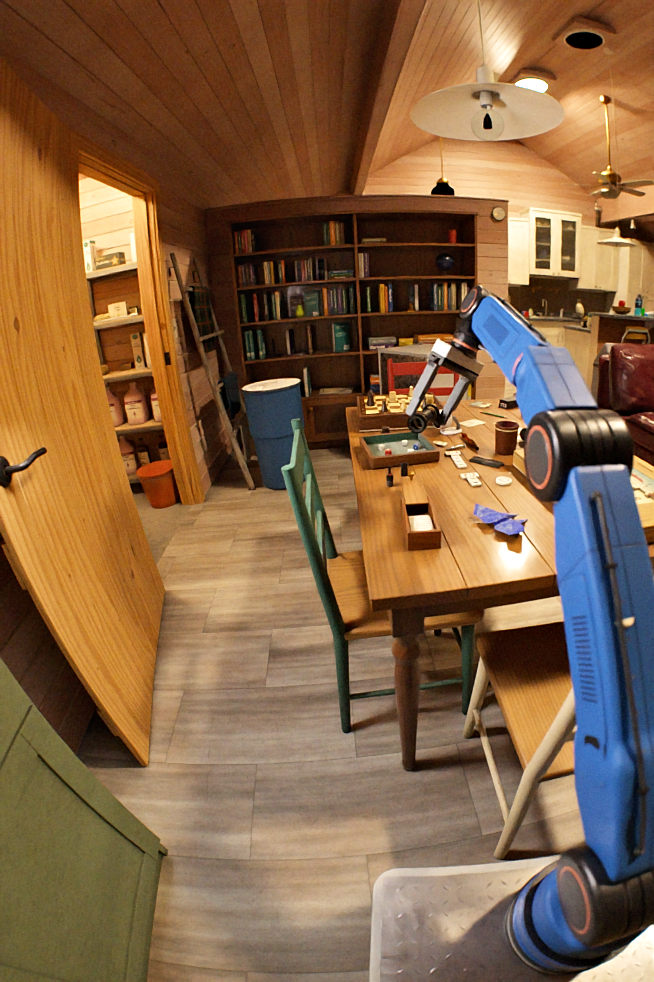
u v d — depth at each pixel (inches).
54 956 11.07
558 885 15.19
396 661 34.01
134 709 42.36
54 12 20.77
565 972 13.98
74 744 39.92
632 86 116.07
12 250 27.24
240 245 109.93
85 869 18.43
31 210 29.86
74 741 40.13
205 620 65.56
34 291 32.71
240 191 126.85
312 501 42.09
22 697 19.10
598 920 11.05
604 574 16.63
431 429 60.34
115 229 92.17
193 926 24.16
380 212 109.68
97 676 35.69
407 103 127.02
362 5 53.94
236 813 36.49
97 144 47.17
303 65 69.15
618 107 134.74
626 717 14.42
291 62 65.48
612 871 12.21
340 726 47.89
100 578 43.46
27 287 31.08
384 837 34.78
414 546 32.52
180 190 89.09
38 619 39.40
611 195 152.24
